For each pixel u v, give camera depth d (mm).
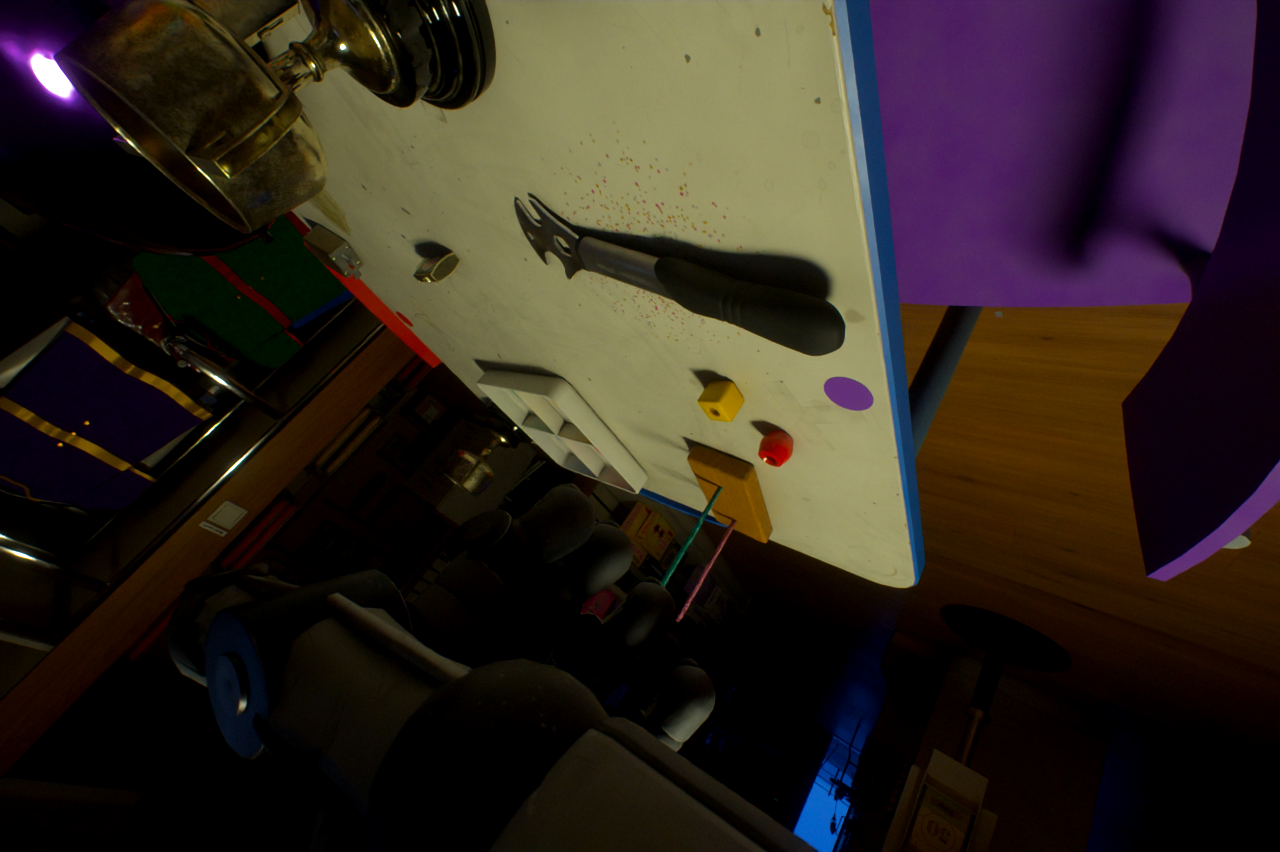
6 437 1685
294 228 2114
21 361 1727
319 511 4584
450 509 3652
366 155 426
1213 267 271
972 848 1524
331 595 60
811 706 5471
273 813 3276
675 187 262
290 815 3356
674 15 194
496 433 851
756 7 176
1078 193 388
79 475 1825
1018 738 2016
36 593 1786
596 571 113
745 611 3784
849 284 248
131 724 3075
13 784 2336
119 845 2455
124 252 3358
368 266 670
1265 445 215
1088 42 322
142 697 3461
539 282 431
